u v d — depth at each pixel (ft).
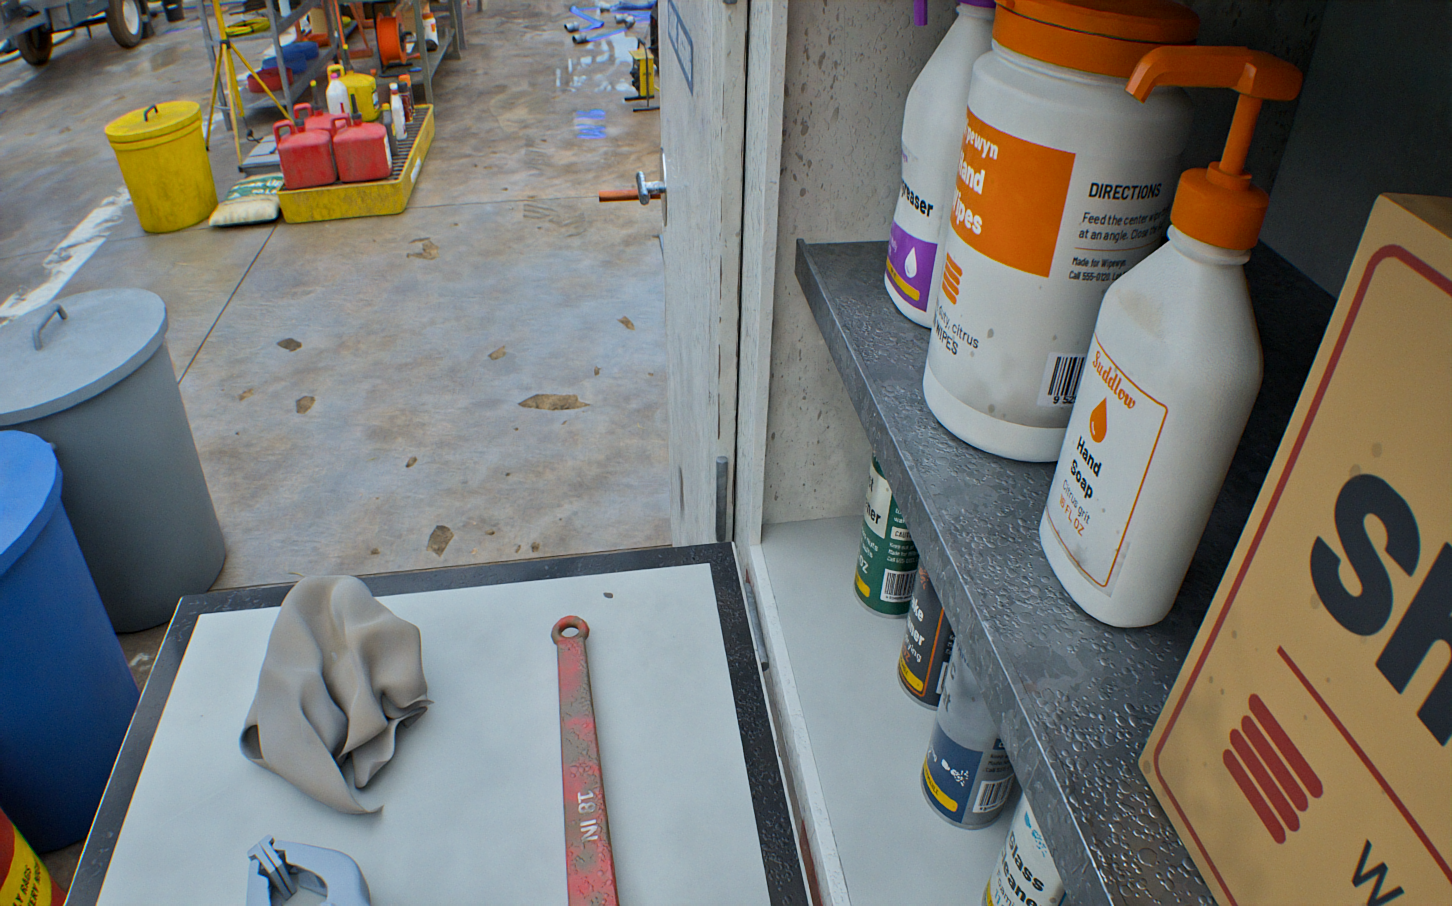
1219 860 0.895
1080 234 1.241
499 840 1.877
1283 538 0.770
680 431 3.996
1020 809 1.578
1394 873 0.668
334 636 2.129
